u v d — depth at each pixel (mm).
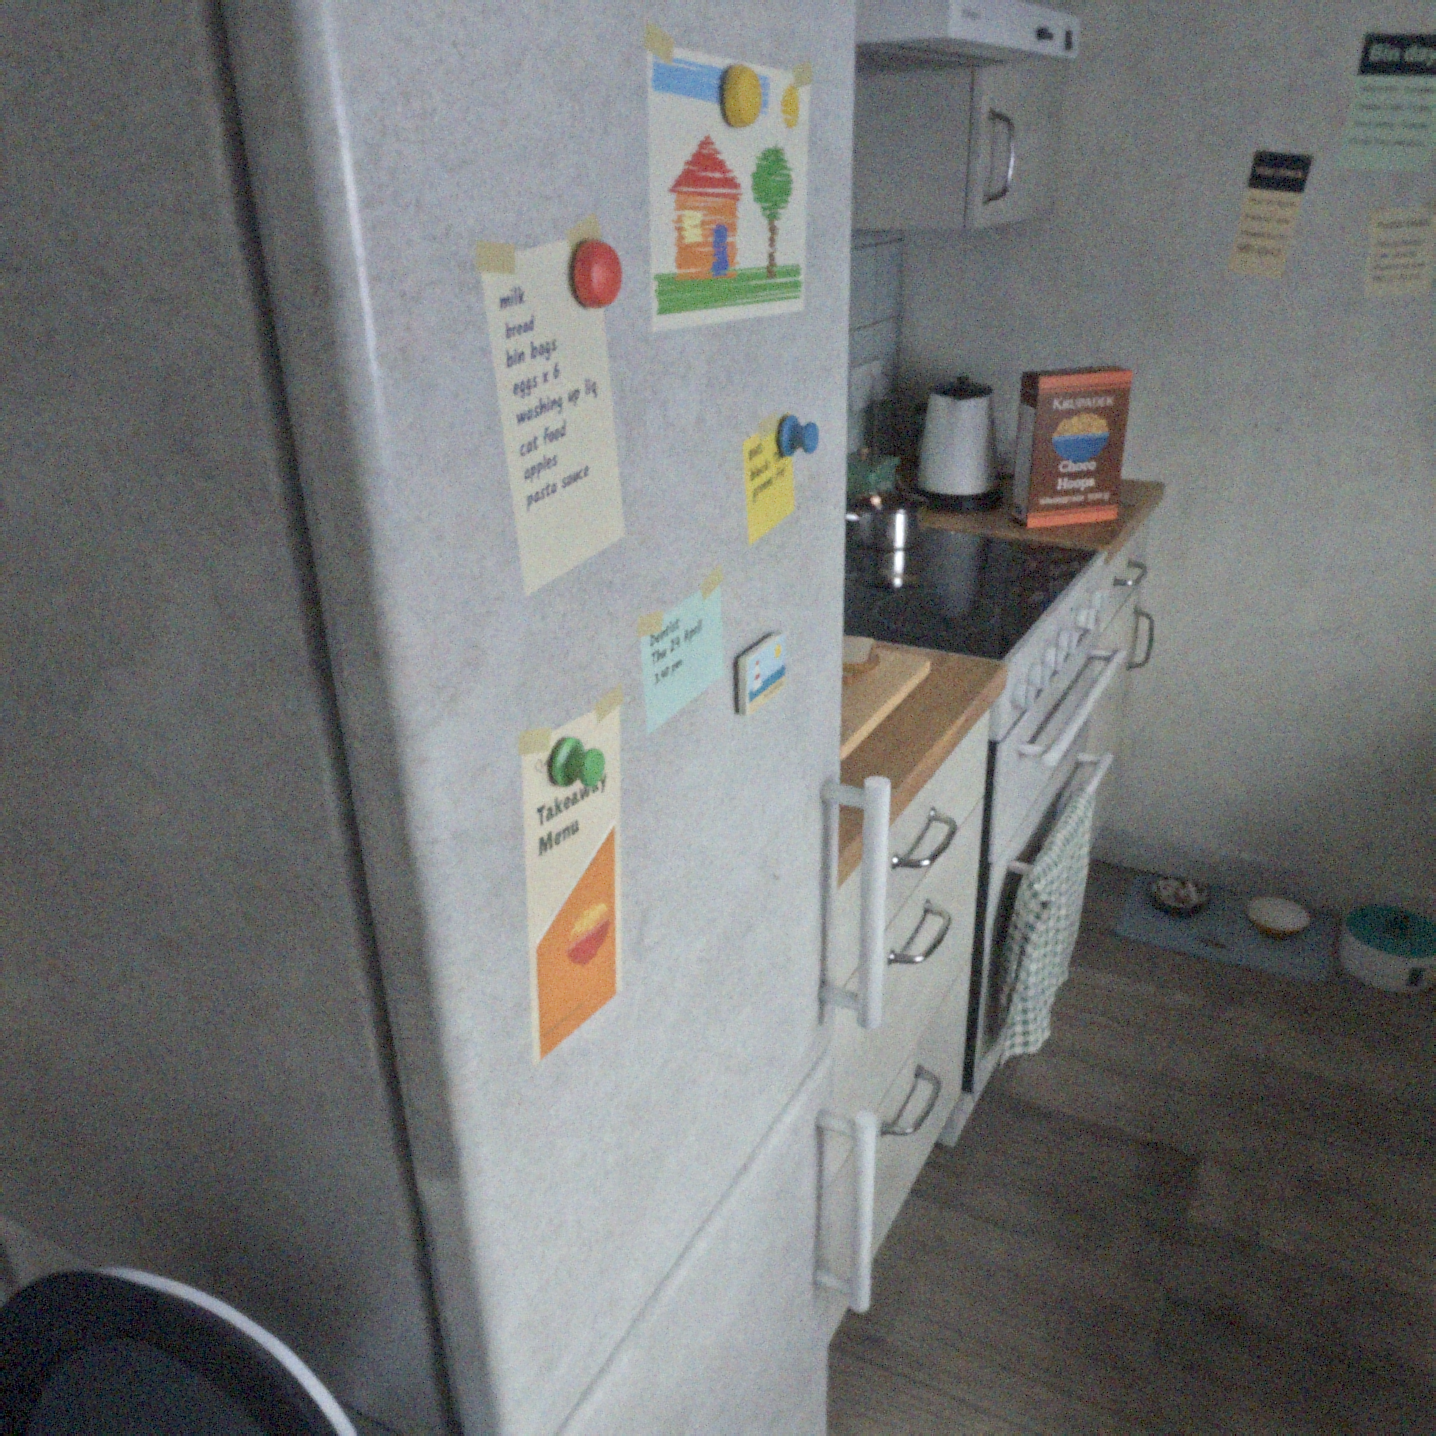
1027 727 1879
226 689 666
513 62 587
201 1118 861
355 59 504
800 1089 1235
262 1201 865
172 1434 795
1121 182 2414
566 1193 836
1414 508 2390
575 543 704
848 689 1594
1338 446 2411
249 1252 904
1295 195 2286
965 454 2374
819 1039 1236
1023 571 2087
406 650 600
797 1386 1388
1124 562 2461
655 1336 1012
